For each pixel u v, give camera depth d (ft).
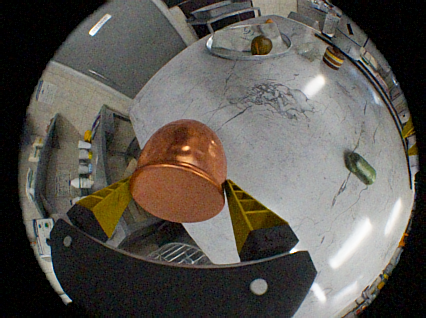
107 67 1.449
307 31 0.582
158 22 1.152
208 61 1.080
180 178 0.233
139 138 1.308
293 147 0.792
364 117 0.474
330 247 0.594
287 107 0.809
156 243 3.473
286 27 0.721
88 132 2.143
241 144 0.917
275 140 0.838
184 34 2.041
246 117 0.915
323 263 0.587
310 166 0.741
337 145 0.652
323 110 0.693
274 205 0.816
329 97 0.656
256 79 0.897
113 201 0.202
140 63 2.220
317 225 0.681
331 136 0.674
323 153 0.704
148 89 1.382
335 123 0.653
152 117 1.258
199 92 1.070
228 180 0.365
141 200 0.288
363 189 0.508
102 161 1.632
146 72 2.685
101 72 1.411
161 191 0.260
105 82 1.815
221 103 0.988
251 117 0.902
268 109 0.860
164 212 0.334
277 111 0.837
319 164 0.715
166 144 0.250
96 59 0.892
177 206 0.308
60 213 0.859
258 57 0.839
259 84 0.888
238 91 0.946
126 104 3.168
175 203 0.297
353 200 0.557
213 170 0.278
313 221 0.698
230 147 0.943
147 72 2.712
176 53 2.687
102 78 1.550
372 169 0.376
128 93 2.873
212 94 1.023
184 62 1.206
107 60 1.245
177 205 0.304
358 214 0.508
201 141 0.287
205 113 1.030
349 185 0.590
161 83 1.292
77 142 2.235
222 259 0.904
